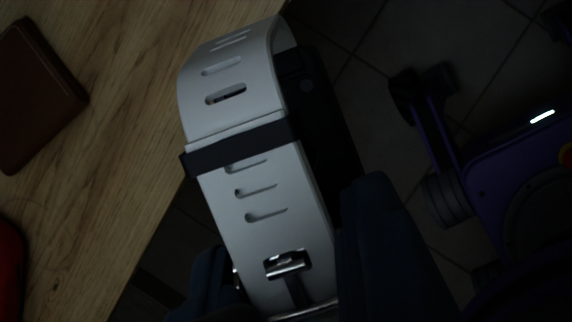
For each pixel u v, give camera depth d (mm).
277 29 170
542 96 1338
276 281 154
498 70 1347
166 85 554
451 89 1304
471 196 1020
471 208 1088
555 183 962
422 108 1146
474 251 1471
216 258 167
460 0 1322
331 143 190
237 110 150
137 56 553
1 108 579
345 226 149
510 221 1009
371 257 133
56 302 652
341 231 150
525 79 1337
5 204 632
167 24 539
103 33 554
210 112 152
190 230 1621
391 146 1446
